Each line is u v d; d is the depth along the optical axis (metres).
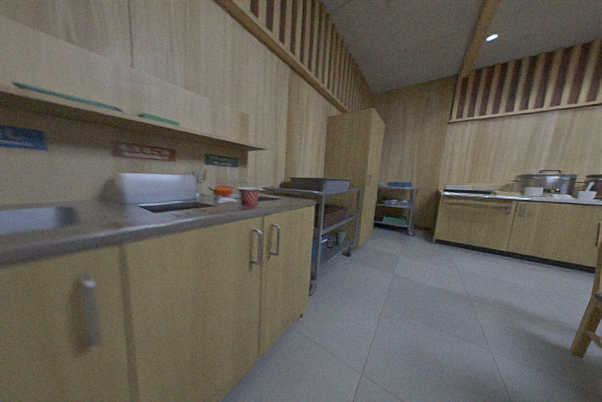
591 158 1.845
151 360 0.362
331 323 0.899
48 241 0.241
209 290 0.449
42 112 0.498
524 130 2.092
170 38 0.740
